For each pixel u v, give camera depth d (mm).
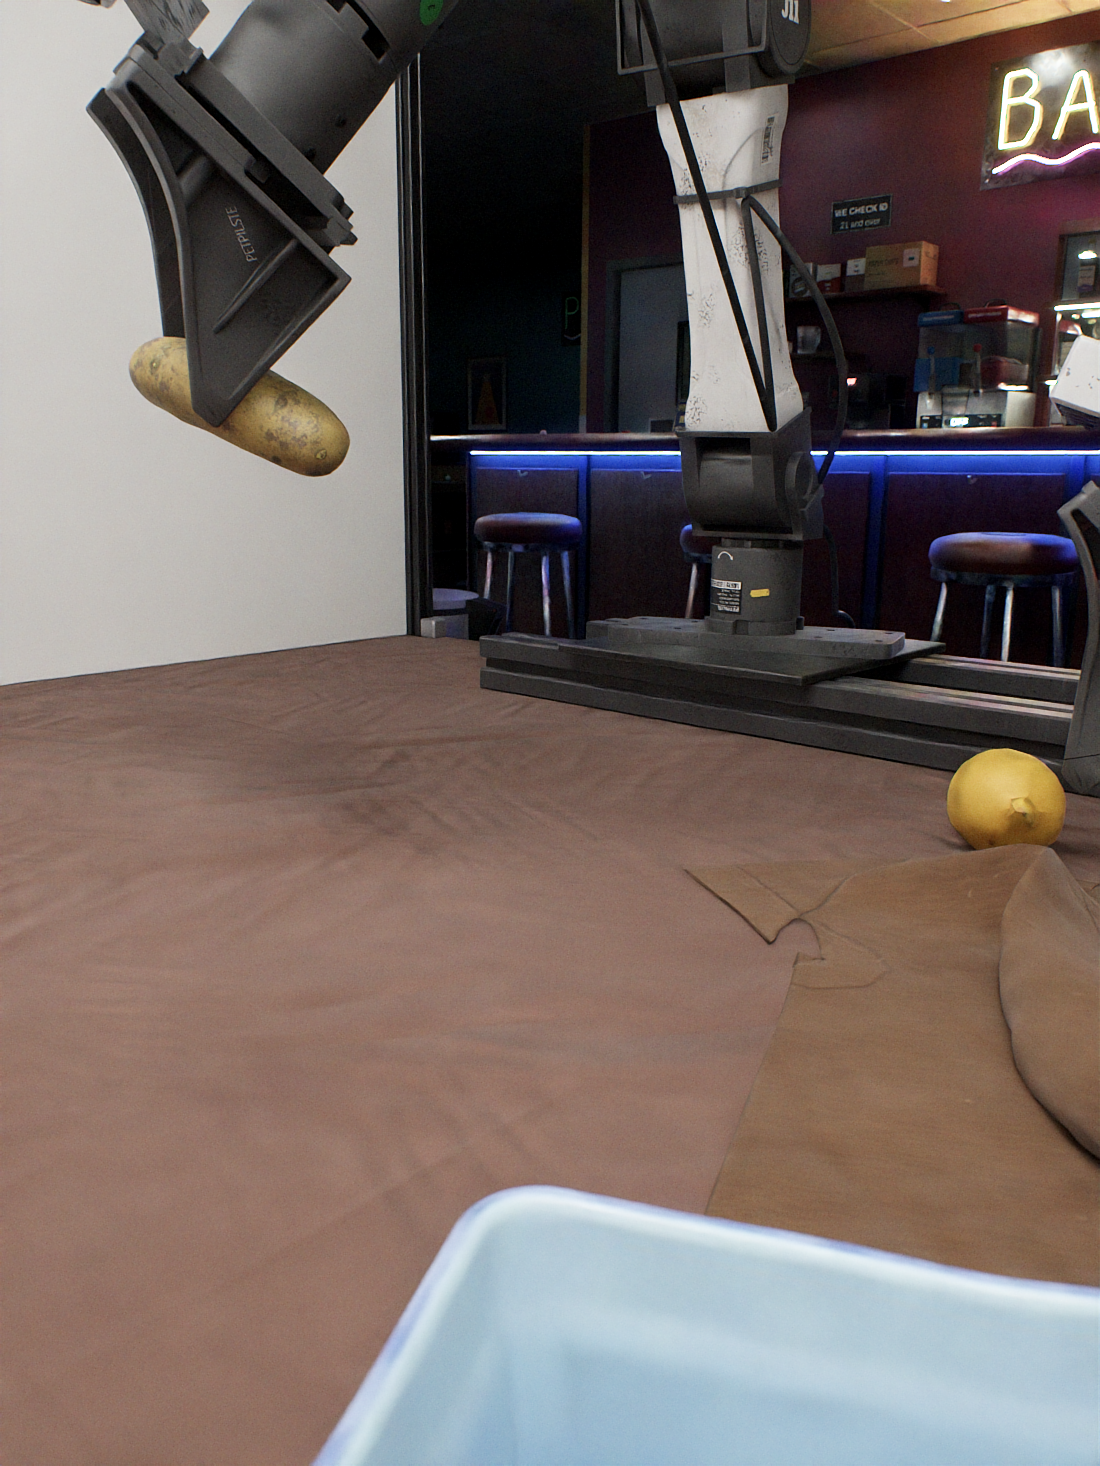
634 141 7124
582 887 505
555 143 7751
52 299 924
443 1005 395
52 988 406
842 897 483
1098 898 495
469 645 1167
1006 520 3748
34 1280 263
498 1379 163
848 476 4061
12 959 430
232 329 480
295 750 740
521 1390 168
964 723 688
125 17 933
